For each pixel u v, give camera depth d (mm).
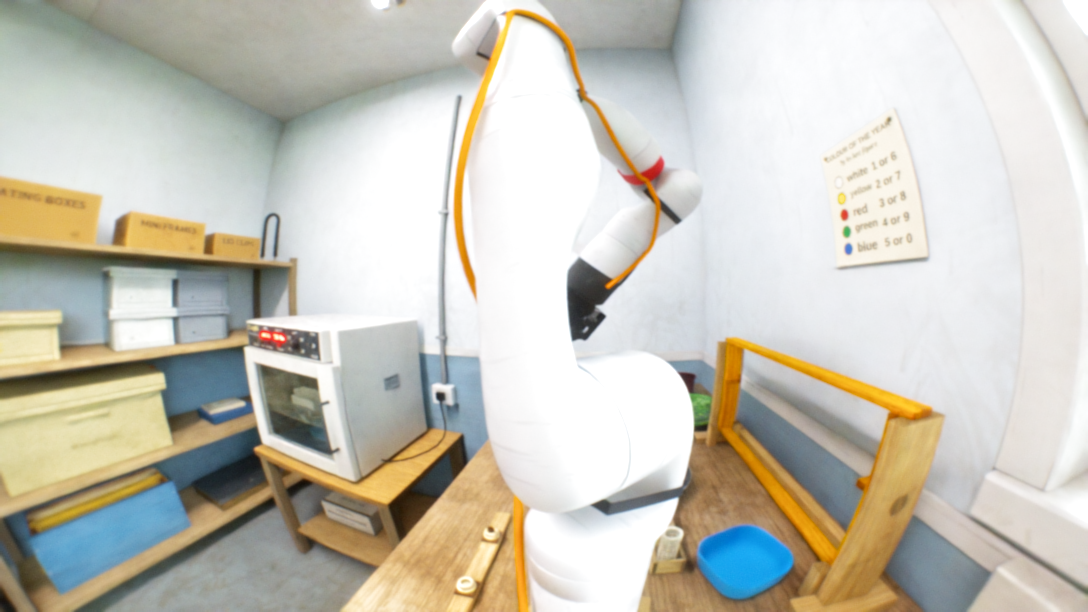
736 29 526
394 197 1275
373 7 771
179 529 494
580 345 1149
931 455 132
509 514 378
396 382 1006
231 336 1059
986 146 117
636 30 1019
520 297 146
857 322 327
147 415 538
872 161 267
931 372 191
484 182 175
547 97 182
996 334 123
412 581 225
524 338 140
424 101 1278
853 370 324
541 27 222
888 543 131
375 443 835
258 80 986
